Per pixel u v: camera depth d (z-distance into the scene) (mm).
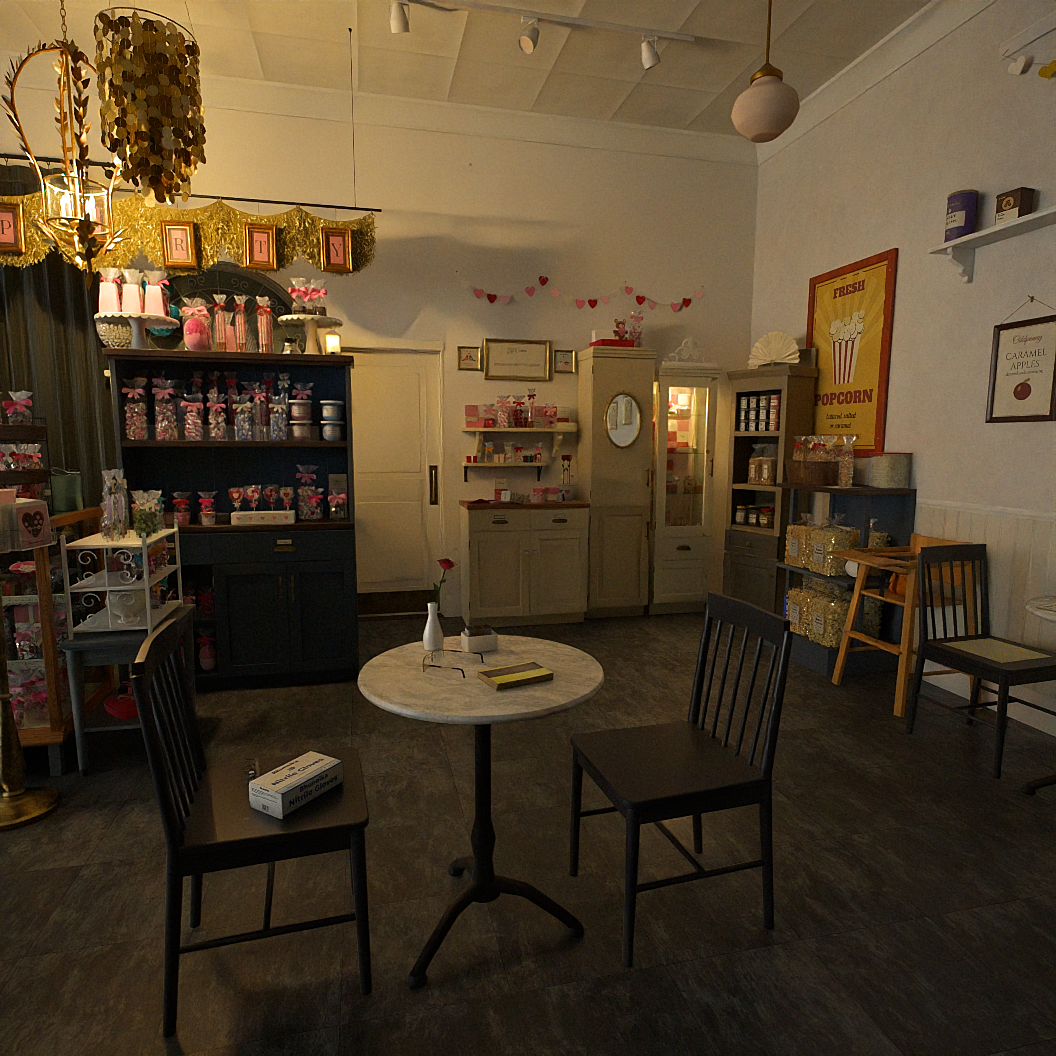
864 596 3953
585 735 2095
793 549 4418
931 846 2306
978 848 2295
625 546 5181
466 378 5096
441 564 1959
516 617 5027
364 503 5124
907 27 3793
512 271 5073
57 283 4323
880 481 3988
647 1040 1555
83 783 2706
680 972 1754
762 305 5407
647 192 5230
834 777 2778
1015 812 2520
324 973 1746
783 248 5121
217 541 3577
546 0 3618
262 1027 1585
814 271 4780
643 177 5208
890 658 4052
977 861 2224
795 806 2556
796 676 3973
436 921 1937
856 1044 1546
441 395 5068
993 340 3423
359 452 5069
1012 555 3374
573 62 4209
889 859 2233
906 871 2171
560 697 1622
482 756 1840
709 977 1738
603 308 5267
